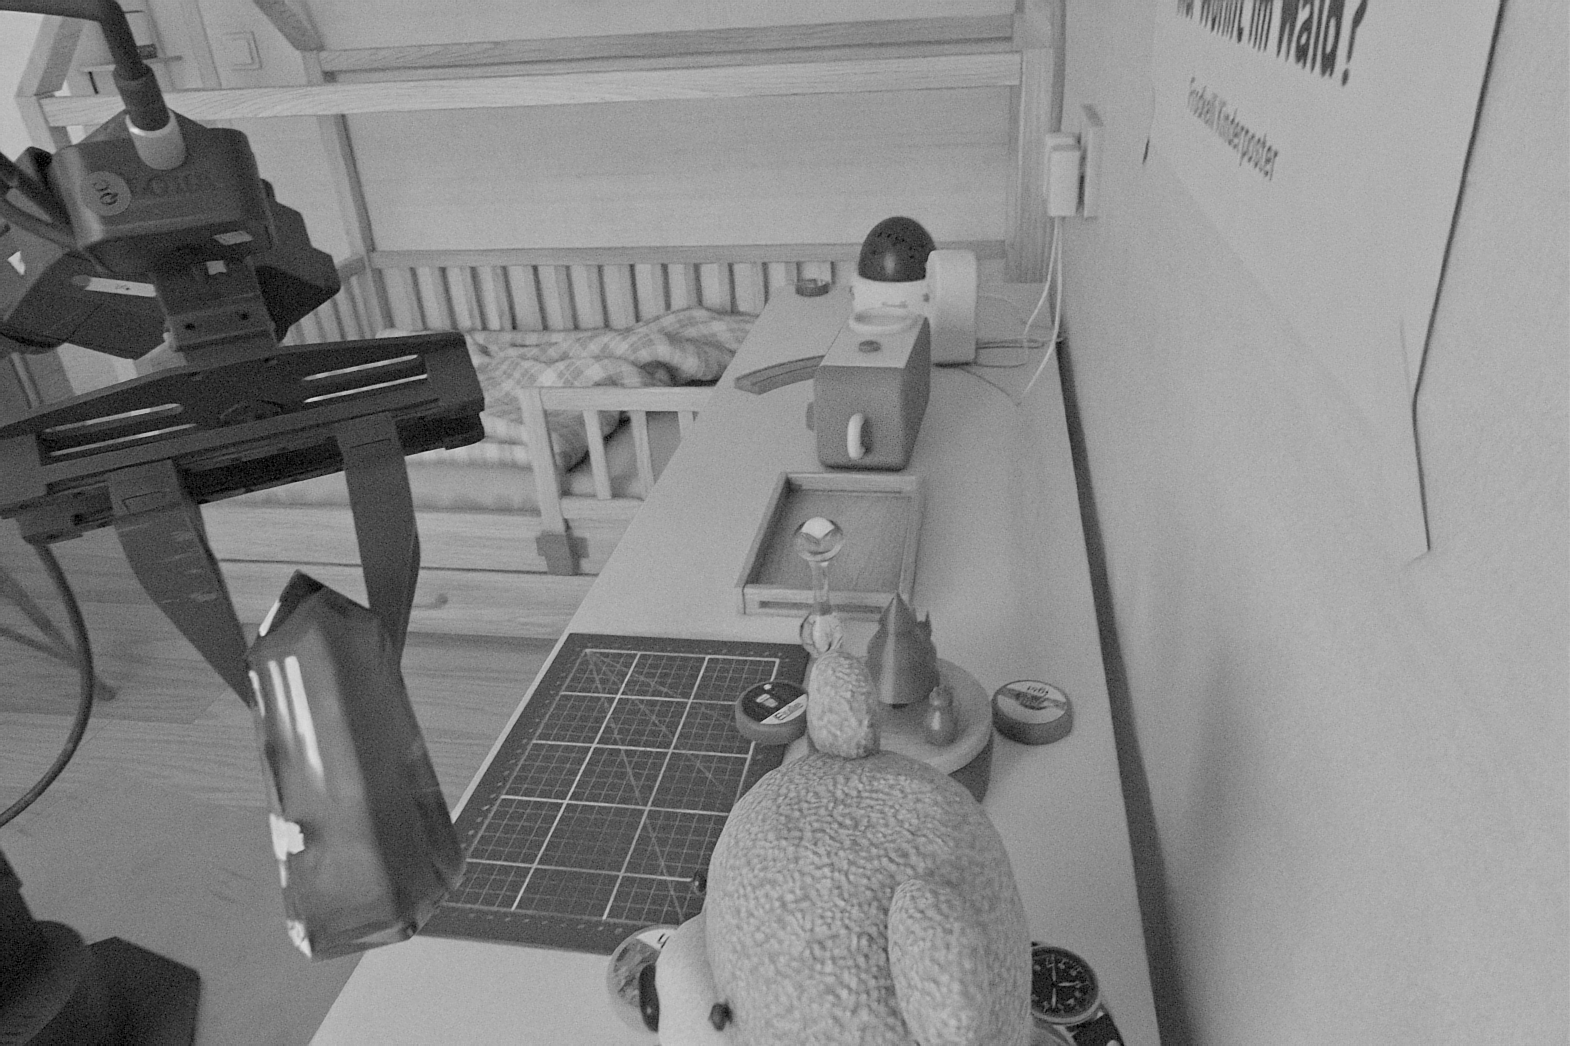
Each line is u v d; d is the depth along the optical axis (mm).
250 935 793
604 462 1890
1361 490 292
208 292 336
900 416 952
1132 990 497
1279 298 366
